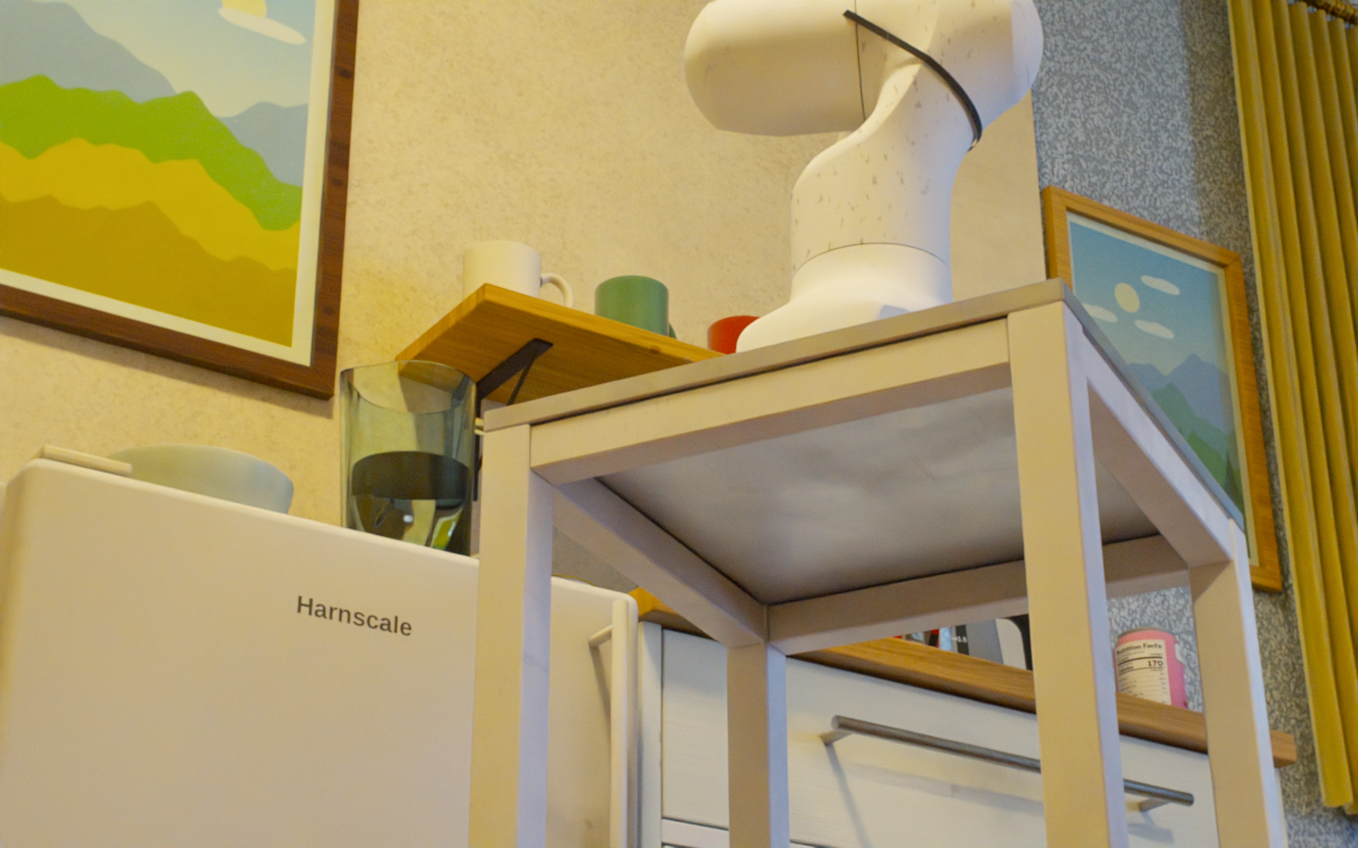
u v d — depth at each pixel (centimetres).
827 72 169.4
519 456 149.5
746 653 177.3
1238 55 341.1
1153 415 149.9
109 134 236.2
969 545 168.4
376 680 167.7
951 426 150.9
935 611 171.7
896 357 139.8
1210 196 332.4
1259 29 345.2
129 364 228.6
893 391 139.3
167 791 156.1
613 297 249.3
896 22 168.5
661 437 145.3
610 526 158.0
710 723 187.5
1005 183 306.3
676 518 164.0
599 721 176.8
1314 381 318.8
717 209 279.4
